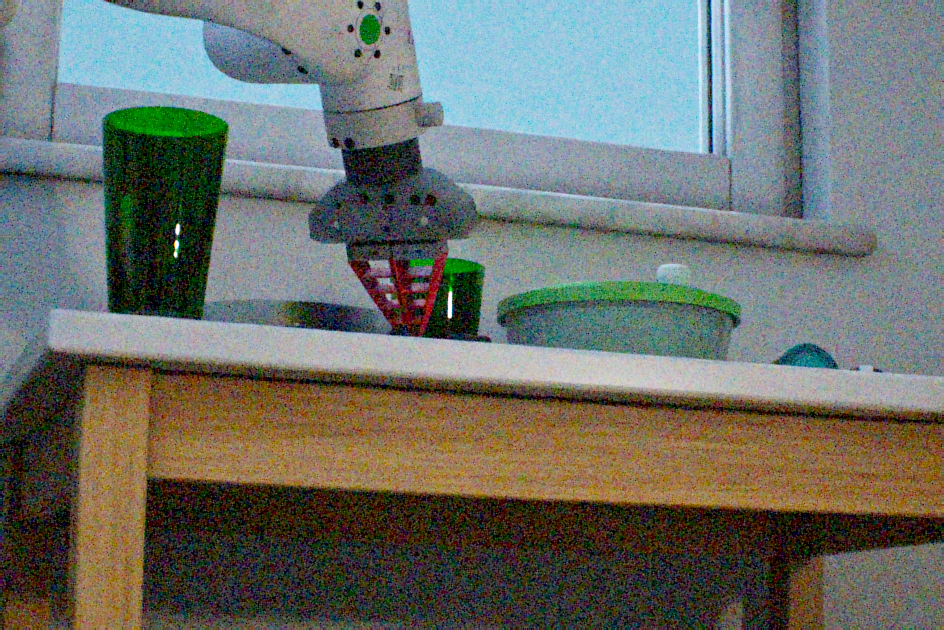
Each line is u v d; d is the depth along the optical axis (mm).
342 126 1393
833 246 2073
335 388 1282
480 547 1915
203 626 1810
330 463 1271
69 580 1219
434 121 1395
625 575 1960
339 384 1283
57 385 1334
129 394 1223
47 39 1910
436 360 1266
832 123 2137
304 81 1318
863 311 2107
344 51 1277
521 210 1956
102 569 1198
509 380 1281
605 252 2017
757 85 2168
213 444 1248
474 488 1301
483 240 1975
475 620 1900
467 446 1305
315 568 1856
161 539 1812
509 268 1979
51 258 1825
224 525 1764
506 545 1850
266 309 1526
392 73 1380
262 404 1263
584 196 1988
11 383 1413
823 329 2087
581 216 1977
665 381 1317
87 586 1193
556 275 1994
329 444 1273
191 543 1821
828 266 2103
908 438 1419
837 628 2029
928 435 1425
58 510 1539
